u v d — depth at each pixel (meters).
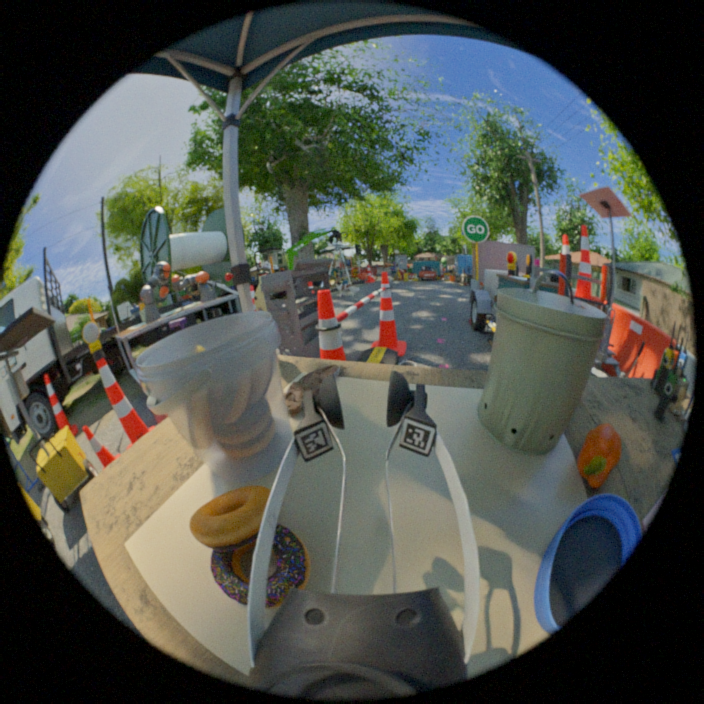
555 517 0.097
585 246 0.926
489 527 0.131
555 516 0.098
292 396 0.399
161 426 0.332
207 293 2.510
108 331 1.864
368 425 0.321
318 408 0.133
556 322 0.139
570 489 0.113
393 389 0.123
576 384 0.138
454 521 0.153
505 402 0.219
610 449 0.080
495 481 0.180
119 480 0.174
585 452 0.119
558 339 0.141
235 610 0.065
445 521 0.156
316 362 0.566
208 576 0.095
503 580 0.067
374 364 0.518
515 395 0.202
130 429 0.932
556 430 0.167
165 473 0.222
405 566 0.120
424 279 9.896
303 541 0.156
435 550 0.128
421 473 0.223
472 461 0.219
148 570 0.063
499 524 0.129
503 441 0.224
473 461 0.219
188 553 0.113
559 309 0.133
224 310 5.314
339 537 0.057
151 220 2.778
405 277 9.759
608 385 0.223
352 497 0.206
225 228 4.522
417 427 0.103
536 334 0.163
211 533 0.103
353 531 0.165
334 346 0.976
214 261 4.750
